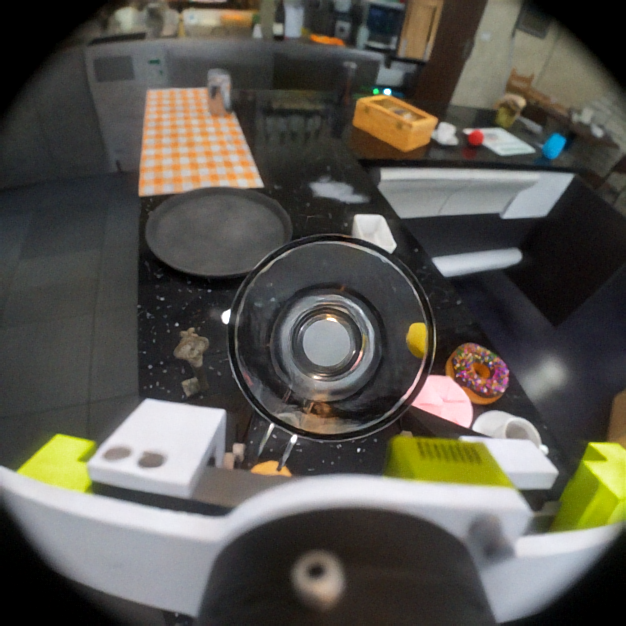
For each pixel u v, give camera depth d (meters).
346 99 1.278
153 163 0.823
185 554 0.056
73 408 1.266
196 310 0.557
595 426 1.589
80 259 1.764
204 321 0.546
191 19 2.057
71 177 2.235
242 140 0.966
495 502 0.053
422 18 1.994
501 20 2.741
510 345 1.856
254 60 2.015
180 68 1.906
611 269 1.500
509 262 1.848
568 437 1.529
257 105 1.168
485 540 0.051
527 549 0.057
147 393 0.455
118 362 1.429
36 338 1.423
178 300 0.565
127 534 0.055
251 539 0.050
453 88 3.196
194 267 0.612
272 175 0.865
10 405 1.211
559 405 1.644
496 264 1.815
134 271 1.771
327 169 0.930
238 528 0.053
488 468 0.062
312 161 0.947
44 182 2.161
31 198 2.033
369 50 2.216
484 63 3.100
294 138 1.027
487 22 2.740
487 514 0.052
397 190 1.164
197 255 0.633
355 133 1.127
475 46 2.926
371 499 0.051
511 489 0.056
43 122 1.818
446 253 1.685
